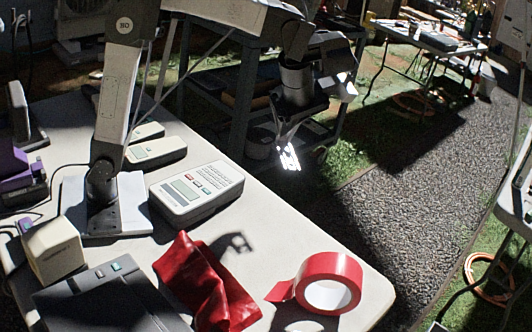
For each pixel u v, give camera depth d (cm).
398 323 147.5
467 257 188.2
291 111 69.0
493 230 212.1
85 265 59.3
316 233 79.7
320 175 226.9
